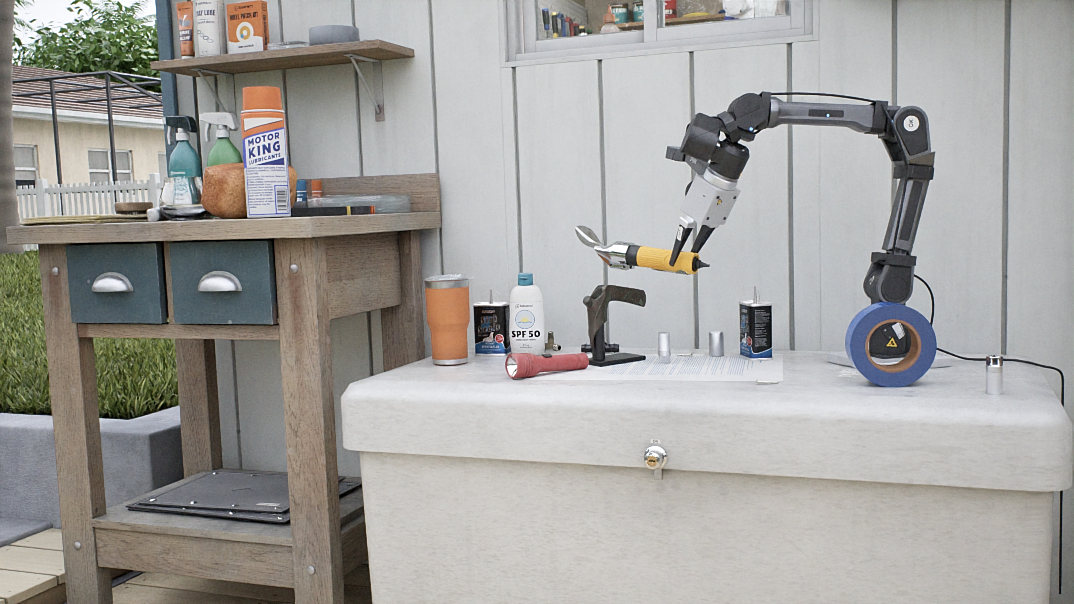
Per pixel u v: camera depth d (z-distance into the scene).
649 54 2.217
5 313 5.761
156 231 2.022
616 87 2.250
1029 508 1.492
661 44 2.225
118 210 2.340
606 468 1.713
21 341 4.409
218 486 2.393
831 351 2.032
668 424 1.640
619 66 2.243
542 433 1.718
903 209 1.808
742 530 1.645
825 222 2.125
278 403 2.648
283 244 1.981
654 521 1.695
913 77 2.038
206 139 2.503
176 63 2.444
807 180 2.129
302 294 1.978
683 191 2.222
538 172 2.334
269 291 1.985
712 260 2.215
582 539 1.745
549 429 1.713
